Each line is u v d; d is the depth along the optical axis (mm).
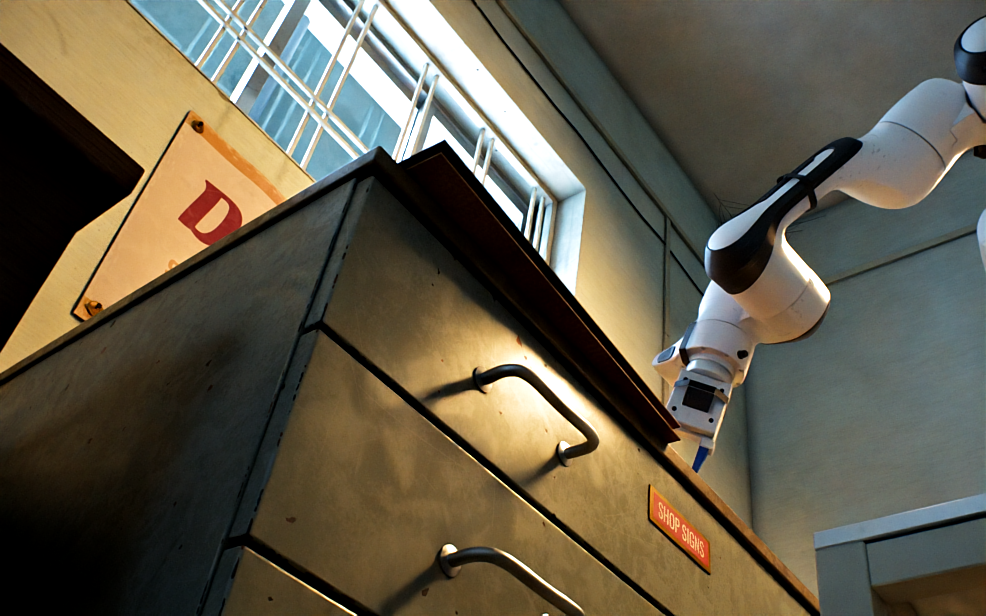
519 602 635
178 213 1359
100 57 1343
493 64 2410
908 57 2923
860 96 3054
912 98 1169
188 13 4219
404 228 679
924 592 651
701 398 1130
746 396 3095
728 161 3329
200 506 513
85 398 756
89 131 552
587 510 750
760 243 1098
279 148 1604
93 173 554
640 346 2543
